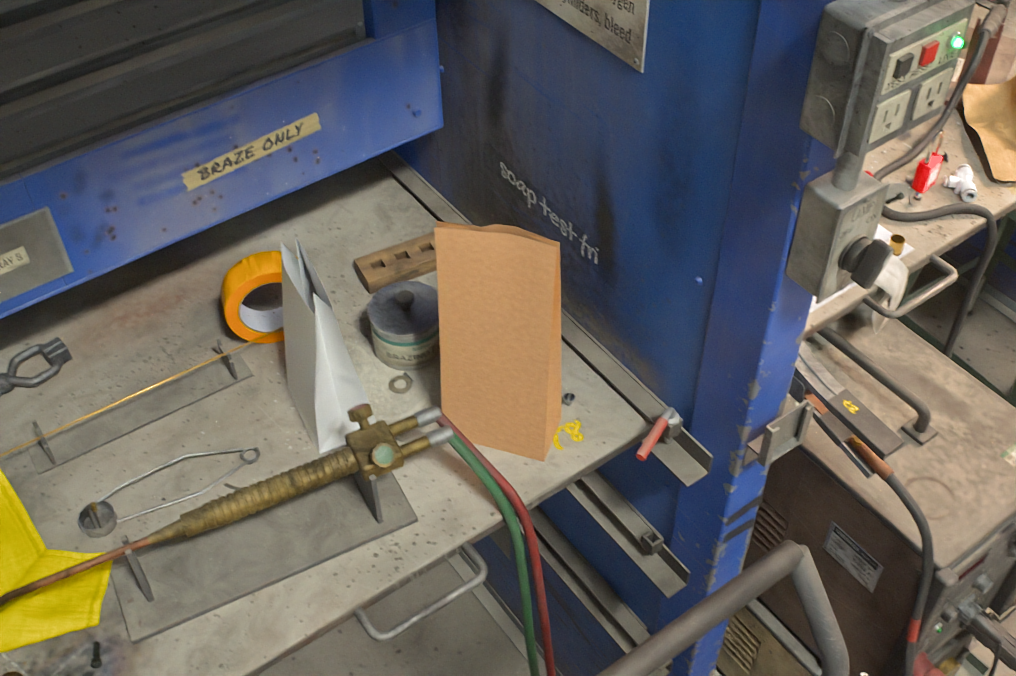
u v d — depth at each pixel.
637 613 1.549
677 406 1.203
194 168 1.188
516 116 1.222
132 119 1.128
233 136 1.194
